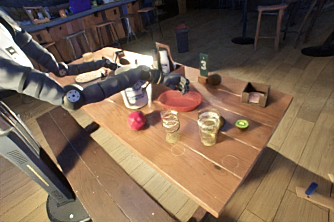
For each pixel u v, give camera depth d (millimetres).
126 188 1002
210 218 1213
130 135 898
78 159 1220
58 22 3283
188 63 3260
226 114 919
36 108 2793
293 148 1541
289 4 3053
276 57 2993
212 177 660
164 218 846
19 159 869
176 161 738
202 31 4720
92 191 1012
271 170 1418
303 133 1651
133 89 984
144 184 1501
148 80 808
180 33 3442
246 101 958
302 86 2242
